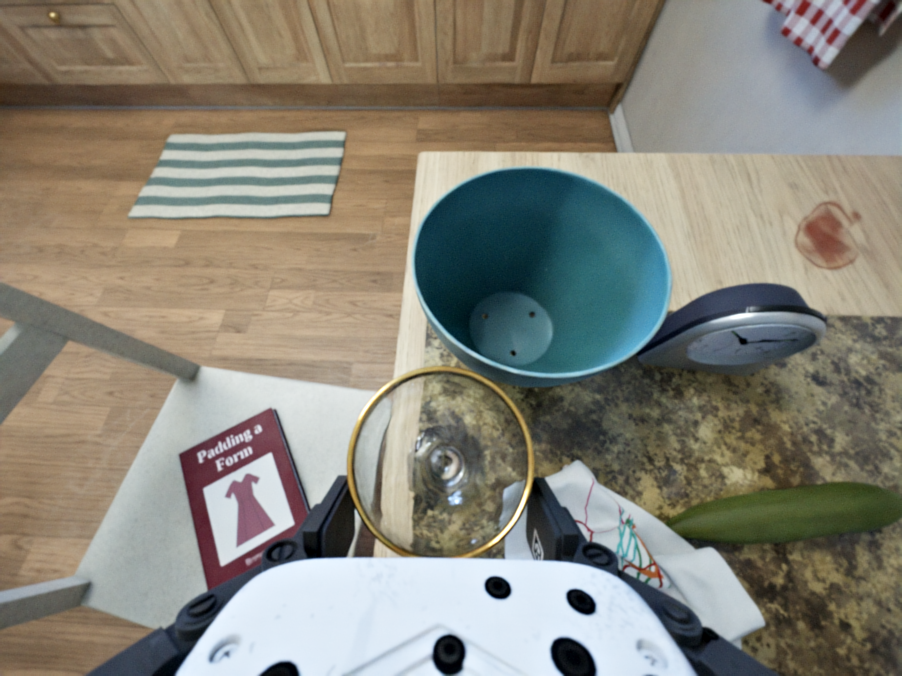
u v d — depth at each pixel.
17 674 0.824
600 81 1.469
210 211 1.423
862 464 0.280
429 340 0.338
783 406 0.302
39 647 0.844
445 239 0.286
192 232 1.388
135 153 1.599
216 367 1.140
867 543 0.258
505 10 1.264
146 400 1.100
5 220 1.445
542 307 0.343
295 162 1.537
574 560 0.102
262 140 1.601
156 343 1.184
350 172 1.507
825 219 0.389
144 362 0.551
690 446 0.290
